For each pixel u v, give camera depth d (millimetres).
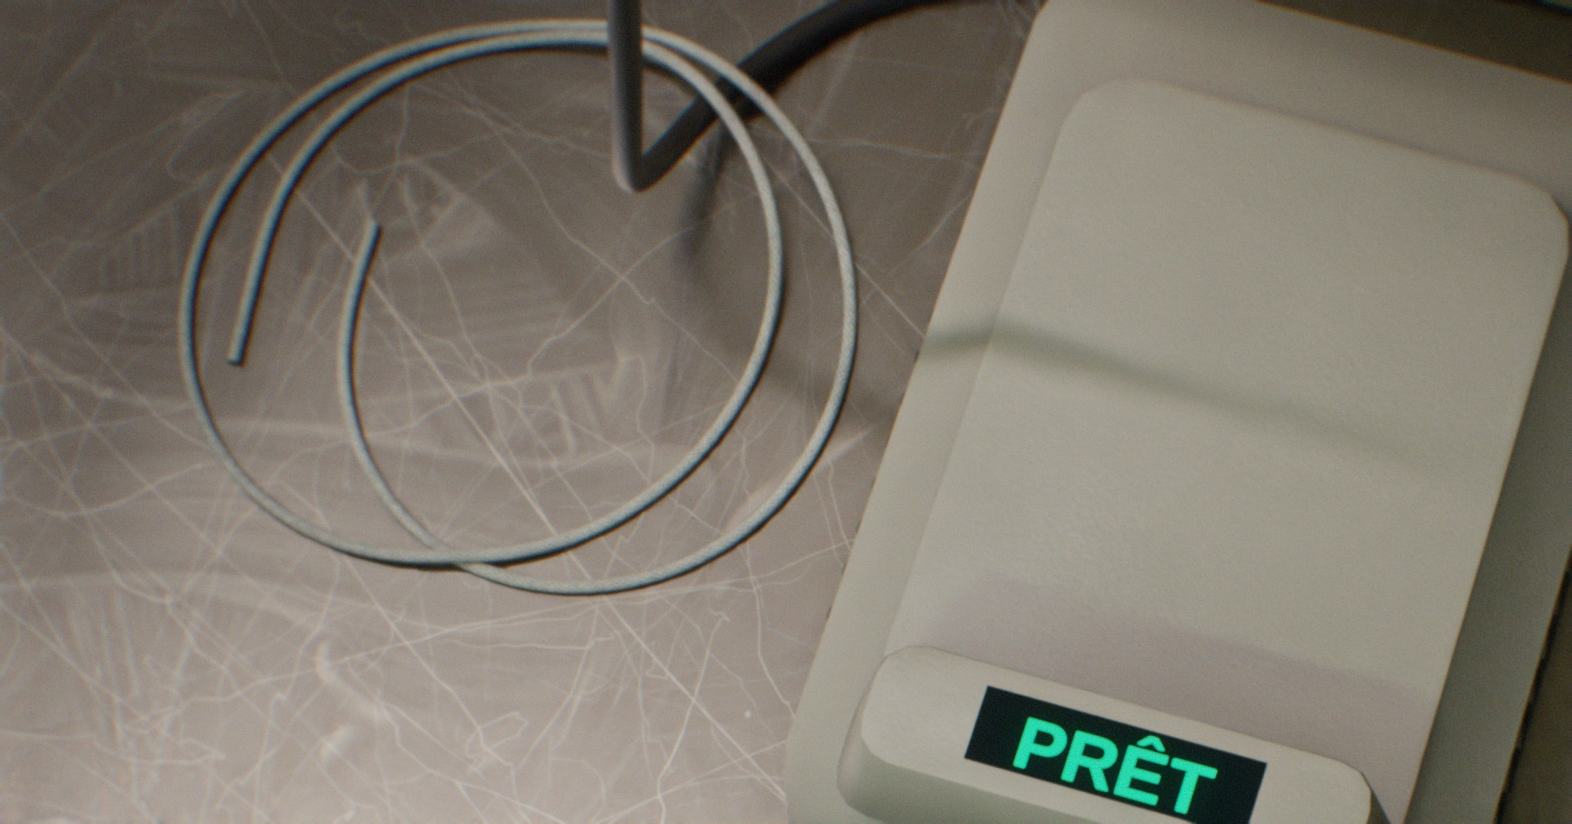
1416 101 851
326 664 865
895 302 887
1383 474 816
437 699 862
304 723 861
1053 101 848
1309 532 813
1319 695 803
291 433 880
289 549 872
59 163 899
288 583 870
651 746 859
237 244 893
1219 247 830
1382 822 776
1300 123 839
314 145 897
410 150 899
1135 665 805
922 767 768
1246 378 822
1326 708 802
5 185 898
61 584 871
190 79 905
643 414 880
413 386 883
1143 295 828
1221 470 817
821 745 813
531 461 878
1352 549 812
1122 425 820
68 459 879
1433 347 824
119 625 868
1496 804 816
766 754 858
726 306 887
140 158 900
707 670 864
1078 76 848
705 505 874
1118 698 803
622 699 862
